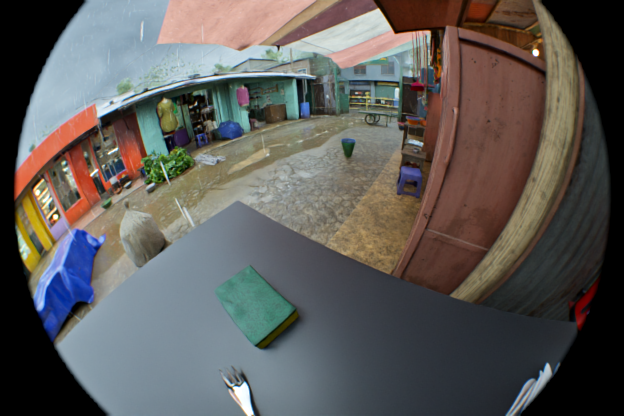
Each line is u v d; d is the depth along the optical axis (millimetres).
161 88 2796
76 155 1358
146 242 1012
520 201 178
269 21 1438
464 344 104
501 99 183
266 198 1929
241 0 912
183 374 91
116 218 1688
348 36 2497
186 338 140
